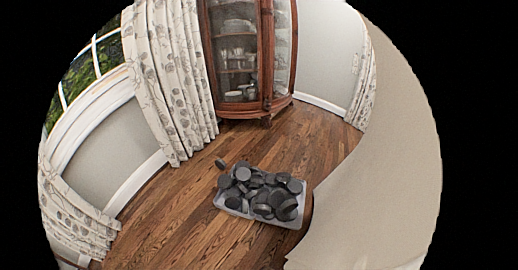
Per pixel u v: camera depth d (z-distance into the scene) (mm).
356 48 381
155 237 520
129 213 599
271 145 885
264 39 444
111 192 508
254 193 570
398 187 81
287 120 1111
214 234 539
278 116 1163
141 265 410
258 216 547
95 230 323
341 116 1230
